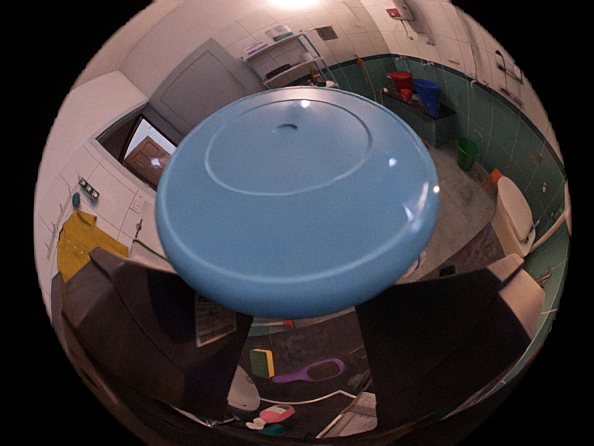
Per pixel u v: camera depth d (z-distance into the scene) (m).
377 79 1.314
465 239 0.823
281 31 0.648
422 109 1.028
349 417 0.098
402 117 1.476
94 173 0.287
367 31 0.680
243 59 0.797
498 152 0.481
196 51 0.582
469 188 0.910
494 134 0.423
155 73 0.543
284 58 1.033
